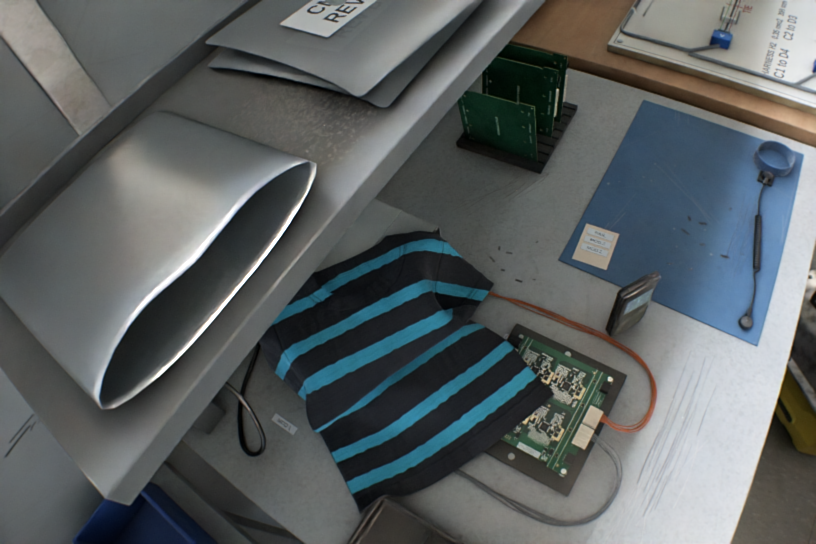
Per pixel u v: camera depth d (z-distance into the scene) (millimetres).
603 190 802
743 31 965
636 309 622
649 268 712
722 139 826
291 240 304
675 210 760
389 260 657
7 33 341
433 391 625
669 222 749
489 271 753
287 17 407
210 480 808
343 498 600
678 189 781
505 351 641
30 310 280
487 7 418
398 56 357
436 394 624
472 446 600
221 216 271
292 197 311
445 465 599
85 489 580
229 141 329
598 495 558
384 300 631
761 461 1259
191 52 429
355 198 322
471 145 884
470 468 600
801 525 1148
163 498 596
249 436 662
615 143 857
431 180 868
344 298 638
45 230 324
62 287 273
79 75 405
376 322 620
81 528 541
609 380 612
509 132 814
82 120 424
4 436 461
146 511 614
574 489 566
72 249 293
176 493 628
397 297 635
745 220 729
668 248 725
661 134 852
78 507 578
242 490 621
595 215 777
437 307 643
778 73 880
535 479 576
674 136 845
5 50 348
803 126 820
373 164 329
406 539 560
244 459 645
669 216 755
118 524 591
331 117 362
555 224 781
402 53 359
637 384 624
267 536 876
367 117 356
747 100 874
